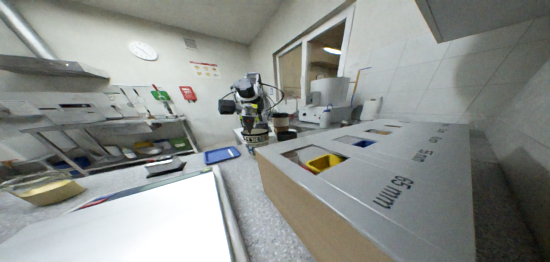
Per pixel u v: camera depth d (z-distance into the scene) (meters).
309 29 1.242
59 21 1.278
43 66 1.119
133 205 0.150
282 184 0.132
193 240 0.109
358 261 0.071
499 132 0.440
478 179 0.251
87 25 1.370
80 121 1.373
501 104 0.568
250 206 0.200
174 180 0.226
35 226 0.126
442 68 0.664
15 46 1.210
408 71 0.769
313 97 0.858
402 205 0.074
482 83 0.588
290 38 1.441
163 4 1.344
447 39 0.501
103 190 0.250
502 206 0.187
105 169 1.718
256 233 0.158
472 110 0.634
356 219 0.066
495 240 0.143
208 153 0.423
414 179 0.098
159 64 1.782
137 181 0.277
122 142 1.890
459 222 0.063
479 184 0.236
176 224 0.124
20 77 1.282
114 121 1.564
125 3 1.317
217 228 0.119
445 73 0.662
